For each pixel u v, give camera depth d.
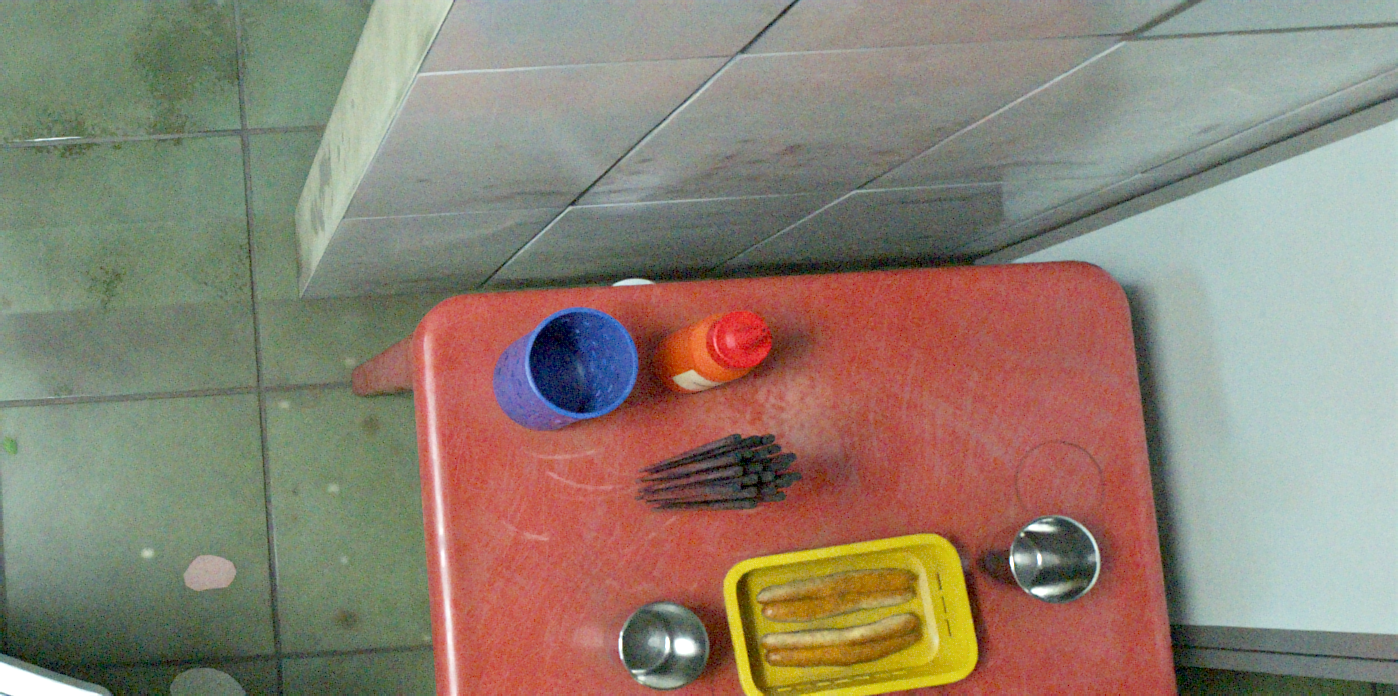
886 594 1.268
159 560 1.738
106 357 1.761
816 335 1.311
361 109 1.210
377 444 1.752
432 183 1.258
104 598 1.734
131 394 1.759
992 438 1.301
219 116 1.792
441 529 1.292
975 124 1.173
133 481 1.748
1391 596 1.175
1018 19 0.934
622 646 1.213
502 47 0.932
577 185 1.293
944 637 1.269
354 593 1.734
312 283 1.671
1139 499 1.294
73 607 1.733
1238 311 1.321
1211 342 1.357
